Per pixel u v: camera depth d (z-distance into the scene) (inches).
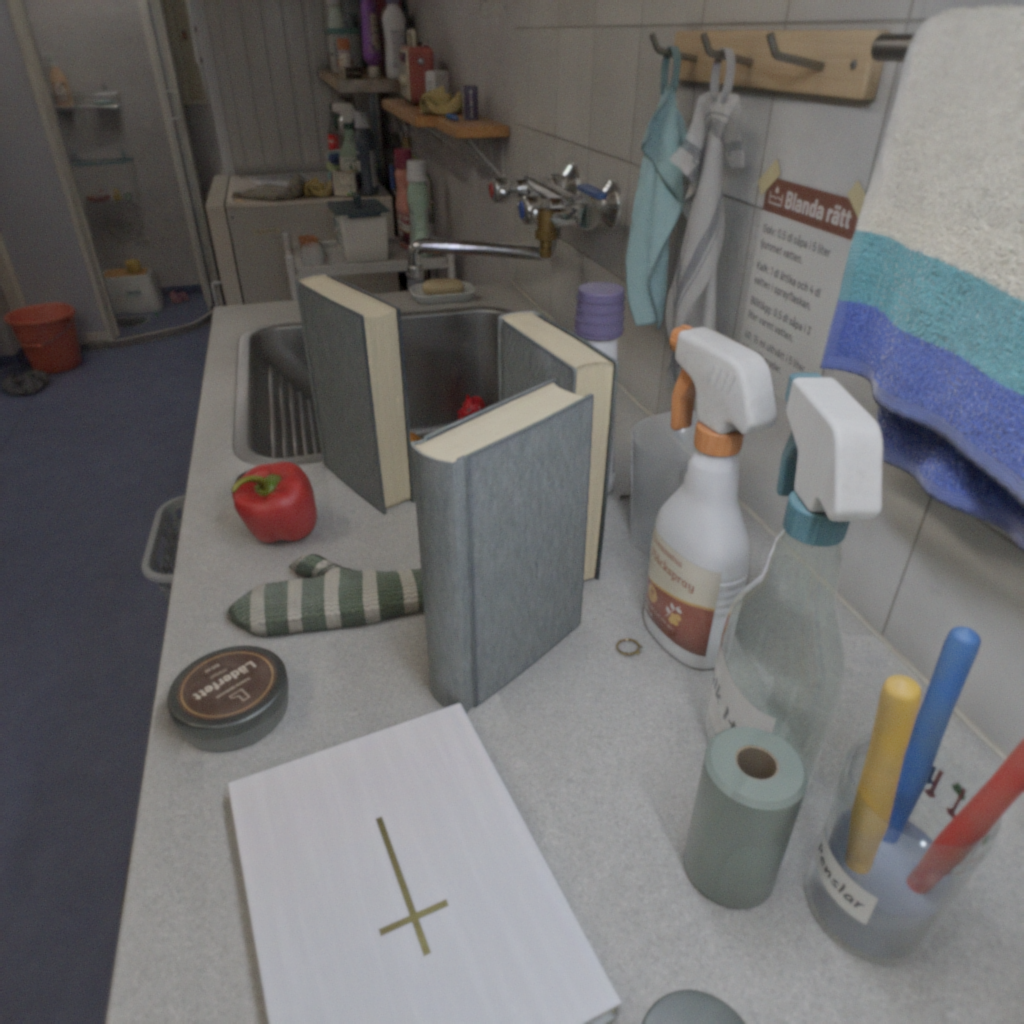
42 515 96.46
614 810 19.76
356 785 19.62
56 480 104.00
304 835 18.39
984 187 15.86
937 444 19.14
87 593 83.07
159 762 21.02
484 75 61.97
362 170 95.16
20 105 124.27
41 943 51.15
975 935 17.05
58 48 147.64
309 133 111.66
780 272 27.72
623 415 40.25
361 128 93.59
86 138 156.46
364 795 19.36
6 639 76.74
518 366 26.29
